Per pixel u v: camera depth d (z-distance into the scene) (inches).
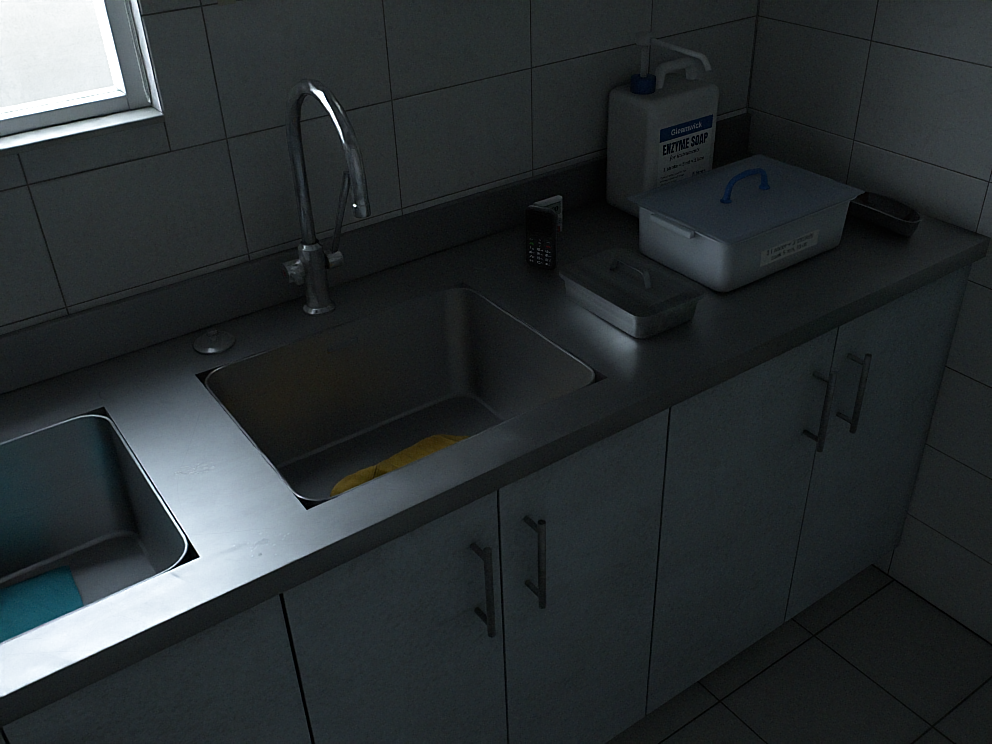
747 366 59.84
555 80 72.47
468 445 51.94
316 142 63.30
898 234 72.17
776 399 65.05
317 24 59.87
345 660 51.16
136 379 58.66
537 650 61.41
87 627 41.85
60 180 55.06
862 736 76.62
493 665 59.29
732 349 59.27
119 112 56.89
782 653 83.86
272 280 65.02
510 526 54.35
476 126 70.12
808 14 77.73
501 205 73.75
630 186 74.98
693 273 66.54
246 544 45.95
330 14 60.08
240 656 46.61
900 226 71.20
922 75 71.42
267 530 46.74
